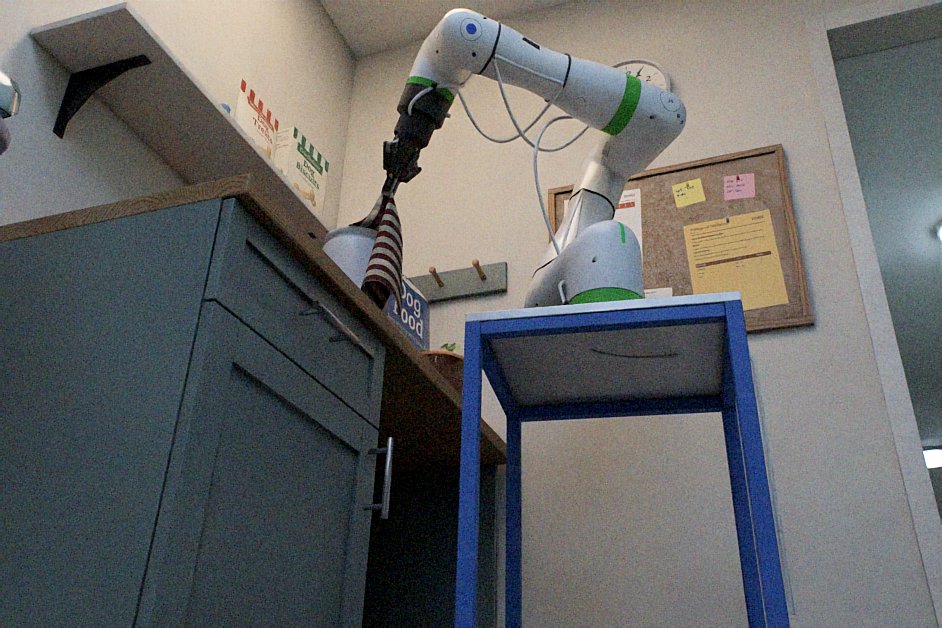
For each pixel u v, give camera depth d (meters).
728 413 1.598
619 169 1.903
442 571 2.128
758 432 1.212
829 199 2.283
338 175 2.908
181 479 1.052
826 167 2.329
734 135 2.475
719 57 2.623
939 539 1.825
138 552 1.016
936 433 6.172
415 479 2.268
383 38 3.116
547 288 1.658
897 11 2.467
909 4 2.464
